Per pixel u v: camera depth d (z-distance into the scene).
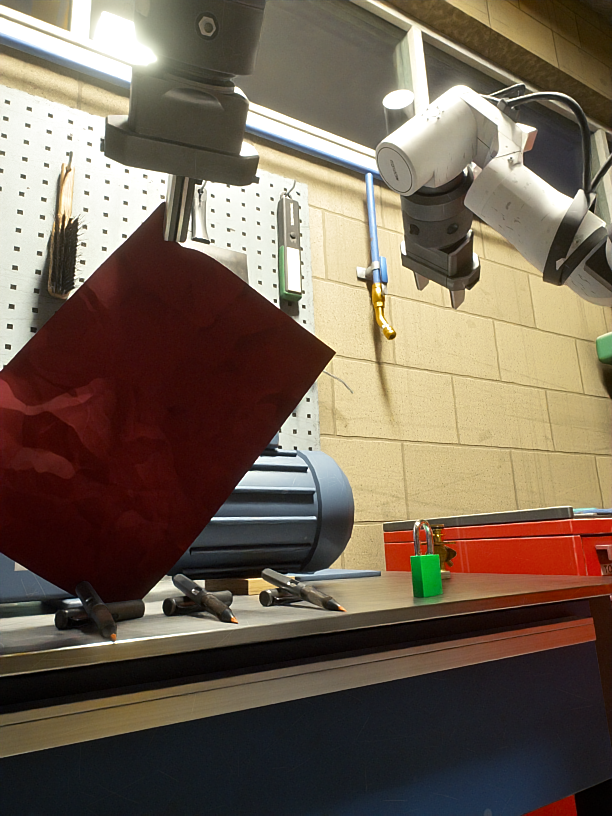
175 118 0.415
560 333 1.870
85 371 0.452
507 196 0.574
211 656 0.395
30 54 1.150
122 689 0.354
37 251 1.066
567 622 0.553
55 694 0.342
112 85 1.230
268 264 1.304
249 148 0.466
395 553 1.191
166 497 0.483
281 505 0.666
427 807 0.453
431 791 0.458
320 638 0.440
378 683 0.456
